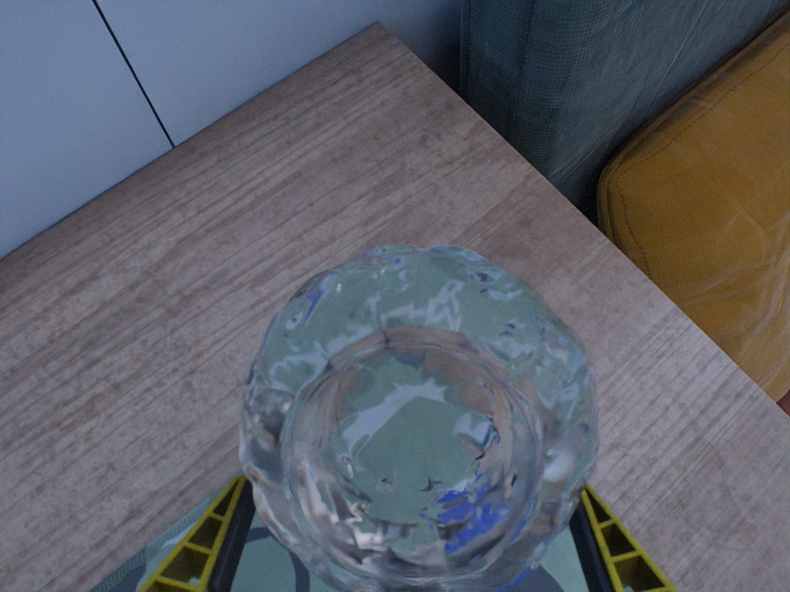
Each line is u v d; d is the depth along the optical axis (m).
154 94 0.227
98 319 0.229
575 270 0.244
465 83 0.338
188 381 0.222
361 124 0.265
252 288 0.236
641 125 0.389
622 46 0.294
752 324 0.424
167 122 0.244
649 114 0.384
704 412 0.226
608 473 0.217
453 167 0.259
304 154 0.258
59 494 0.206
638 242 0.377
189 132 0.258
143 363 0.224
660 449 0.221
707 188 0.360
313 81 0.272
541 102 0.305
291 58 0.266
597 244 0.249
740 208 0.365
